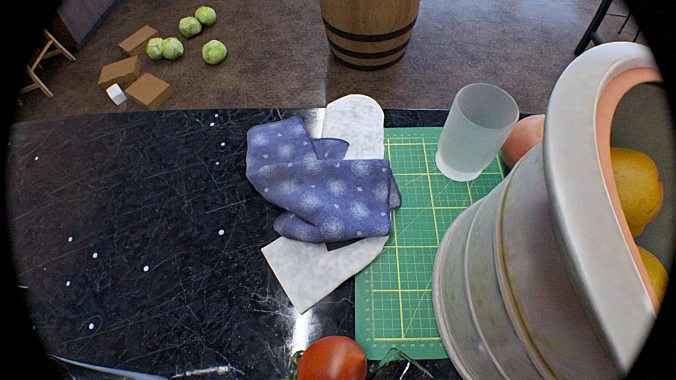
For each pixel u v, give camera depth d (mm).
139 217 385
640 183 193
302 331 311
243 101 1960
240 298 331
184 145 440
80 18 2307
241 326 316
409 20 1733
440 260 324
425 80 1969
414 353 293
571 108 134
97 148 450
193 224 377
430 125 434
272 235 365
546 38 2166
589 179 113
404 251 344
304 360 256
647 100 183
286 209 345
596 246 102
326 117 440
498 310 192
